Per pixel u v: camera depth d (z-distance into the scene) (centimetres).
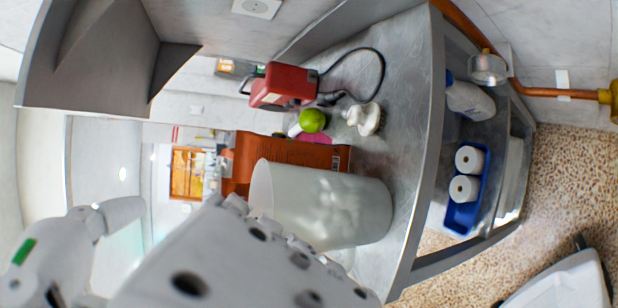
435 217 59.6
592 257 15.2
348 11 33.1
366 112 32.5
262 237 6.4
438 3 18.8
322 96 45.6
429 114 25.2
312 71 54.1
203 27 47.8
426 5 24.2
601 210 22.8
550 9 11.4
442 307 89.5
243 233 5.8
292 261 6.1
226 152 56.9
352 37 42.4
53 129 112.3
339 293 5.8
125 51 32.9
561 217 42.8
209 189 676.0
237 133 33.0
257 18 42.9
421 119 26.4
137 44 38.1
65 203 122.4
